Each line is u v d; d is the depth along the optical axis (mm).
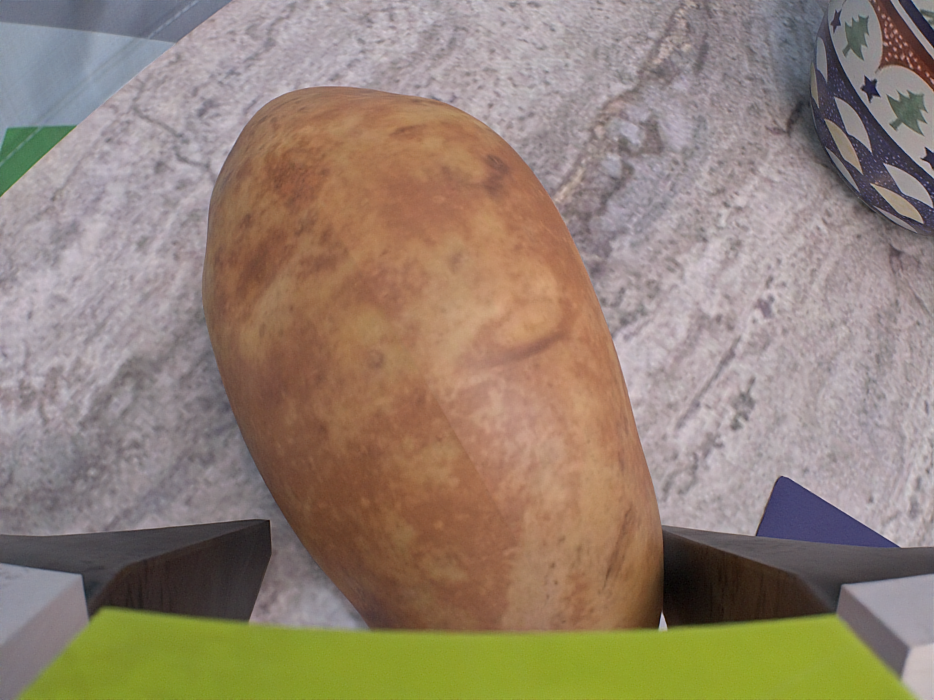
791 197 172
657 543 91
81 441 123
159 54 158
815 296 161
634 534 86
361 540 87
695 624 88
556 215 98
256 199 96
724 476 140
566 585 82
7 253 134
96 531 118
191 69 158
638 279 155
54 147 145
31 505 117
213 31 163
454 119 98
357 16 172
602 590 83
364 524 86
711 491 139
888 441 150
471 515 80
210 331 104
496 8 180
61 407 125
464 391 81
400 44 170
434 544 82
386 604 88
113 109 151
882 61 136
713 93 181
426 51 170
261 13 168
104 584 57
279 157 96
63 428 123
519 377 82
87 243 138
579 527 82
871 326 161
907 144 141
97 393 127
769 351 153
